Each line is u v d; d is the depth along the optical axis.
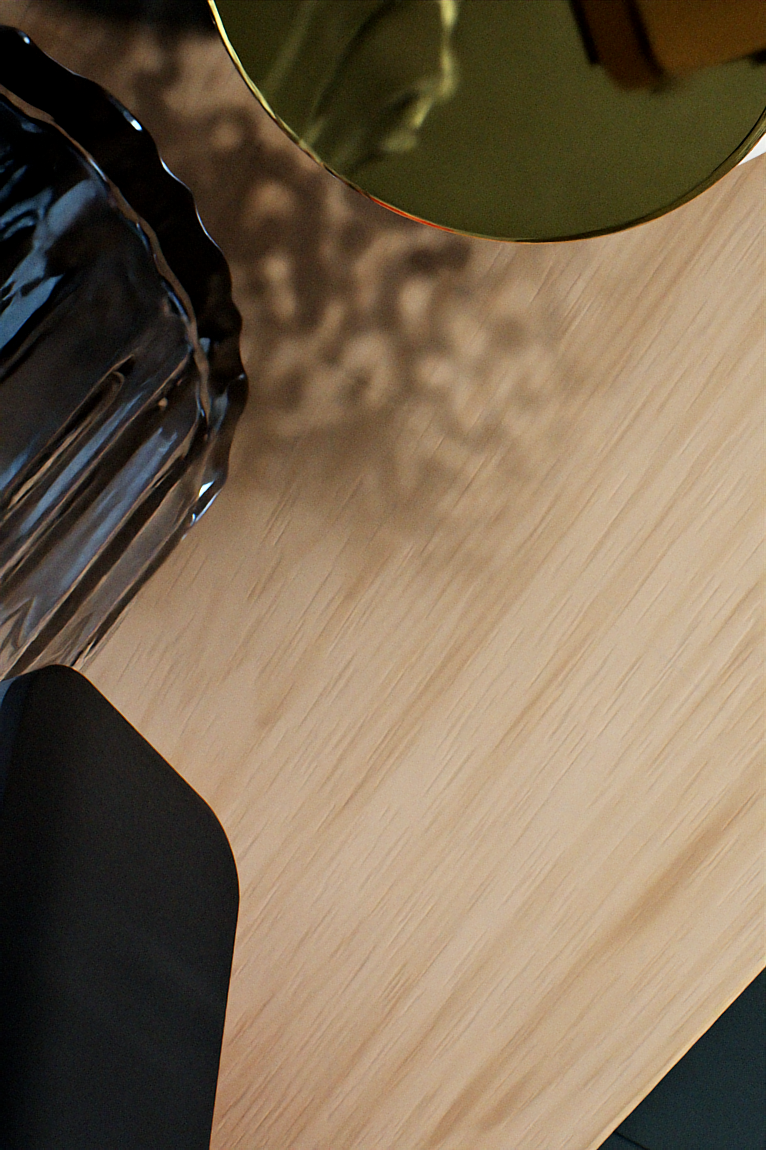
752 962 0.289
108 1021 0.119
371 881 0.294
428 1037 0.305
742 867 0.281
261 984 0.306
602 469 0.258
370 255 0.250
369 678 0.278
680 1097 1.445
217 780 0.290
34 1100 0.110
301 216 0.249
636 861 0.284
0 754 0.120
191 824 0.134
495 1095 0.308
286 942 0.302
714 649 0.267
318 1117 0.317
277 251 0.252
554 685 0.273
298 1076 0.314
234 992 0.308
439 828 0.287
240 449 0.265
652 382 0.251
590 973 0.294
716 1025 1.409
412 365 0.256
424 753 0.282
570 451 0.257
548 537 0.263
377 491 0.265
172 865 0.131
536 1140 0.311
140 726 0.288
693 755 0.274
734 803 0.277
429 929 0.296
